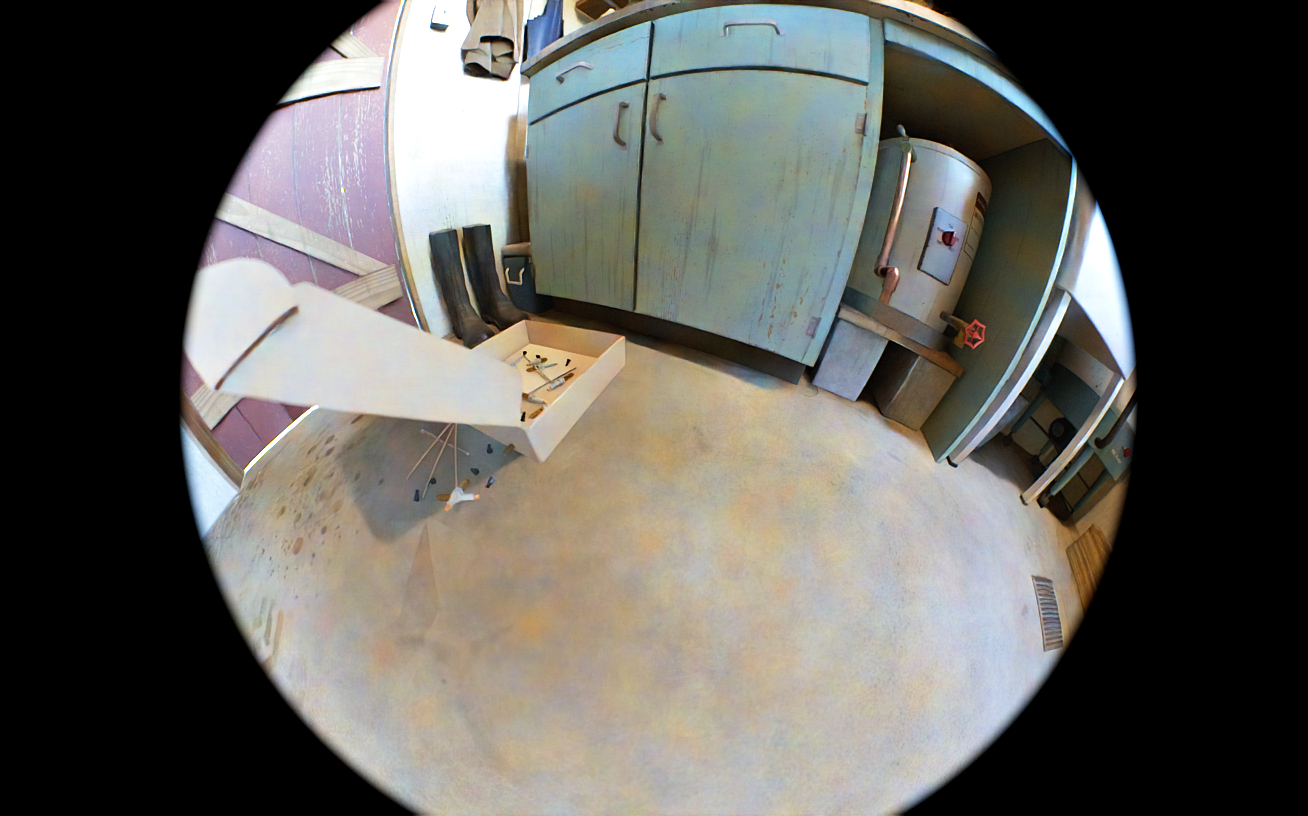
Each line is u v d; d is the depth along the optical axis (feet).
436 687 0.241
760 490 1.051
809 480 1.094
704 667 0.482
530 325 1.910
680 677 0.456
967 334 0.702
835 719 0.238
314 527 0.384
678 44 0.523
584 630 0.559
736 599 0.670
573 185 1.452
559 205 1.611
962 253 0.685
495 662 0.398
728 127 0.833
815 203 0.893
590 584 0.691
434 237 1.373
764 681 0.421
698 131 0.912
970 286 0.902
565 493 0.975
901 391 1.400
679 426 1.364
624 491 1.016
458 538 0.710
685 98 0.790
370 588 0.383
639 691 0.414
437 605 0.476
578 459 1.128
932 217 0.706
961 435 0.939
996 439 1.362
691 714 0.352
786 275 1.205
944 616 0.368
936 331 1.020
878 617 0.504
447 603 0.498
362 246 1.027
